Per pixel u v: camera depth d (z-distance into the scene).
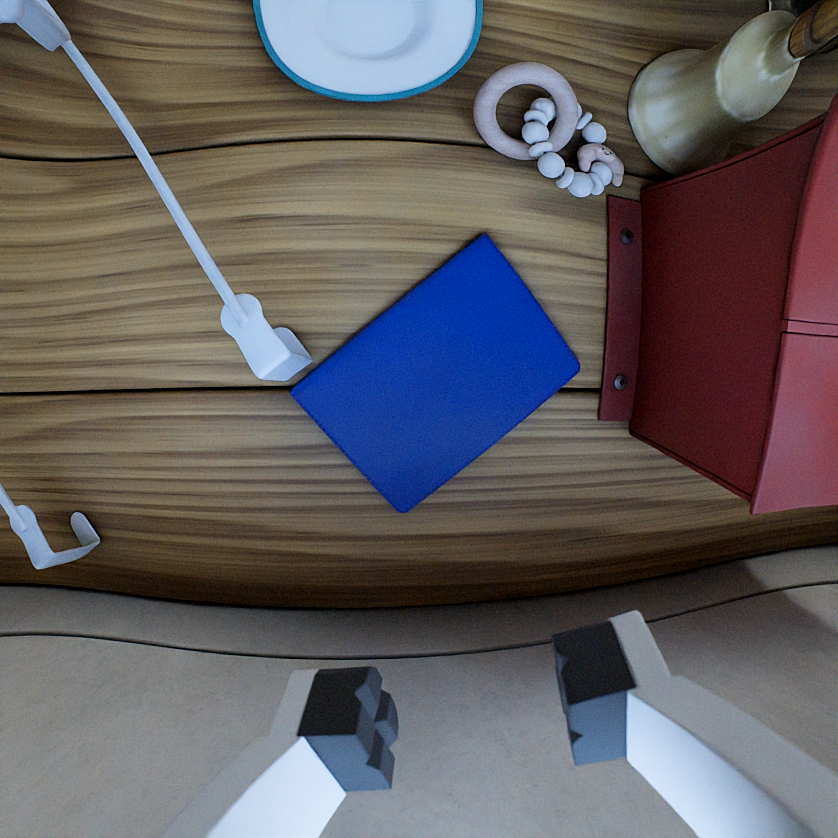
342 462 0.270
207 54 0.203
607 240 0.255
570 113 0.207
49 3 0.192
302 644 0.260
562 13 0.217
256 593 0.285
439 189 0.239
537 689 0.223
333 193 0.234
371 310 0.252
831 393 0.157
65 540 0.262
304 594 0.289
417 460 0.267
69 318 0.230
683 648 0.240
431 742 0.189
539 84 0.197
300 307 0.247
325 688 0.066
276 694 0.215
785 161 0.145
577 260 0.257
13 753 0.165
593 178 0.226
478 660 0.251
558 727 0.194
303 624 0.280
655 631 0.262
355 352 0.249
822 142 0.132
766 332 0.161
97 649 0.223
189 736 0.177
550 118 0.218
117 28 0.196
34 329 0.228
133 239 0.225
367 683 0.067
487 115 0.211
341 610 0.299
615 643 0.059
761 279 0.161
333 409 0.255
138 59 0.200
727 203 0.175
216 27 0.200
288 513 0.274
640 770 0.052
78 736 0.171
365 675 0.068
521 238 0.250
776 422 0.156
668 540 0.313
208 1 0.197
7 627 0.232
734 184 0.169
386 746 0.065
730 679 0.210
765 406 0.164
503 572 0.300
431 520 0.285
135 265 0.229
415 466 0.268
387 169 0.234
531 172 0.241
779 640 0.237
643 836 0.142
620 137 0.239
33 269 0.219
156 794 0.150
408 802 0.155
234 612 0.284
